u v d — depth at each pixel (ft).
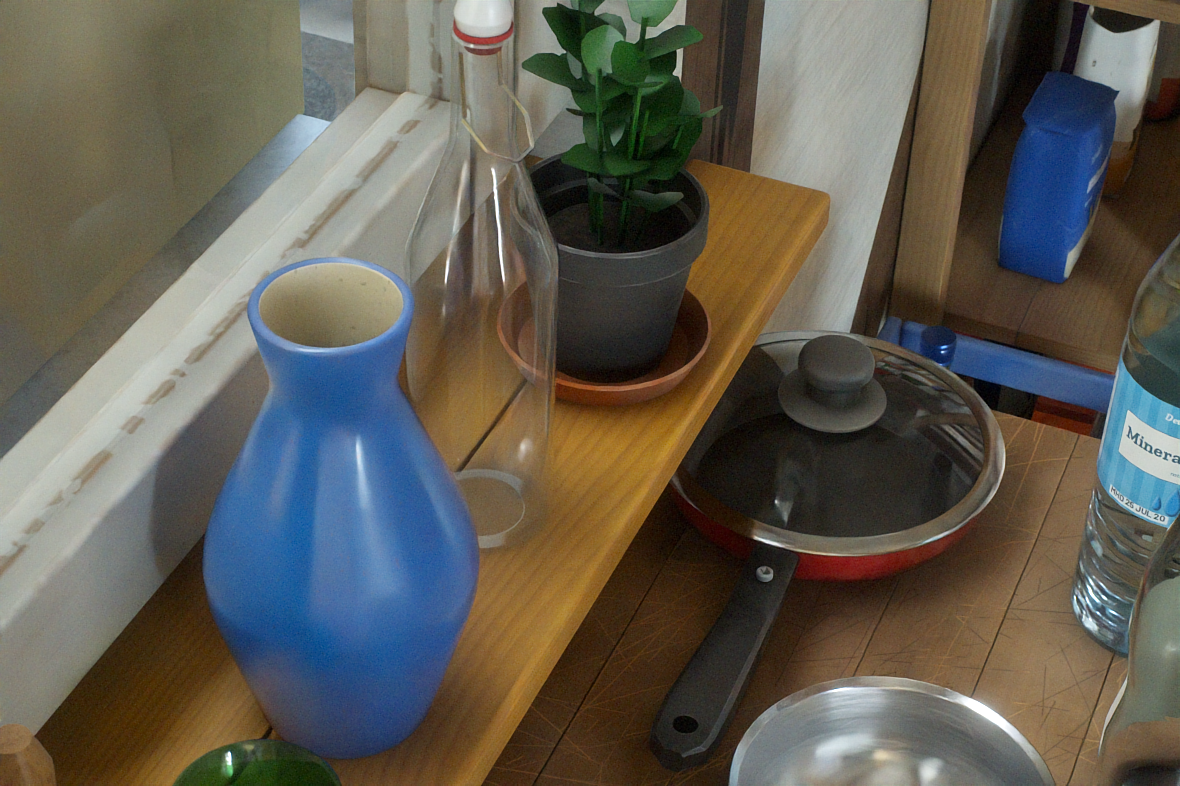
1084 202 6.991
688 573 4.388
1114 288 7.147
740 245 4.341
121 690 3.400
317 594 3.048
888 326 6.568
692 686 3.852
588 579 3.626
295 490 3.018
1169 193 7.572
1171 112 7.911
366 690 3.150
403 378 3.995
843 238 6.144
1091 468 4.669
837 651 4.239
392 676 3.145
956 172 6.621
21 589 3.014
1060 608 4.348
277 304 3.018
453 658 3.475
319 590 3.047
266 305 2.992
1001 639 4.278
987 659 4.239
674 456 3.900
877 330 6.929
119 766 3.286
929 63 6.458
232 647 3.174
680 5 4.268
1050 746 4.073
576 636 4.246
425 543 3.088
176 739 3.329
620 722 4.083
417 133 3.900
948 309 7.032
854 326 6.585
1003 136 7.809
